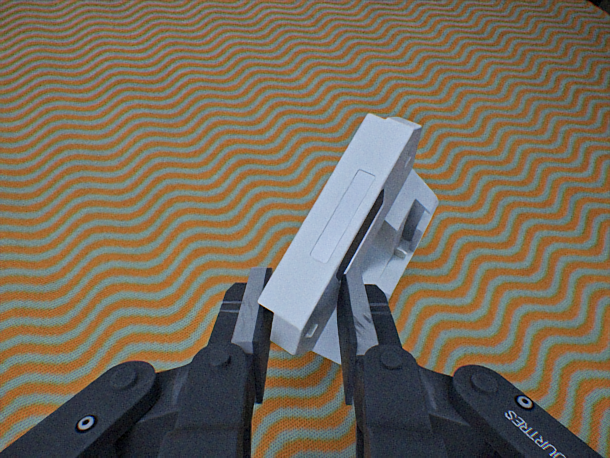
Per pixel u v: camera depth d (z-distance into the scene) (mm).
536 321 290
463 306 292
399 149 101
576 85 451
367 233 117
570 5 550
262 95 398
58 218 303
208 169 341
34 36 417
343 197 100
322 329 127
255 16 471
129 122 363
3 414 231
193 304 276
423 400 71
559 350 280
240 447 63
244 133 367
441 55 460
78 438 64
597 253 328
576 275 314
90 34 427
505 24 509
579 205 354
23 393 237
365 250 131
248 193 331
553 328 289
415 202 150
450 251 317
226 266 293
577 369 274
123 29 437
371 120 105
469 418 72
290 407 246
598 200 359
